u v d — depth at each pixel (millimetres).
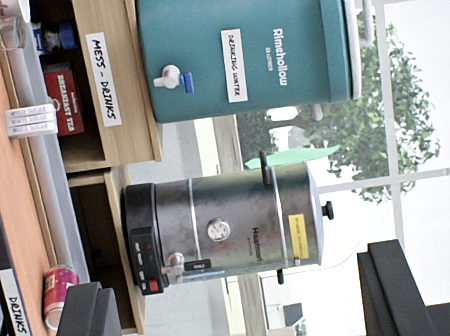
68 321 187
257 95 2383
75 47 2413
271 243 2522
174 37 2322
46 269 2350
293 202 2515
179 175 2931
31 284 2186
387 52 2804
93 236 2870
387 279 184
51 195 2322
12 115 2170
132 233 2503
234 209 2520
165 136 2885
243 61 2342
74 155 2512
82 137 2586
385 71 2822
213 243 2520
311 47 2331
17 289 2083
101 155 2493
